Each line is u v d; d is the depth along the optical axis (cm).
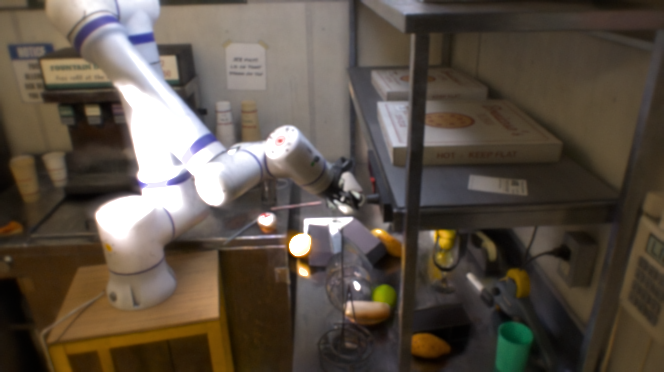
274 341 192.2
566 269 111.1
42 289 177.4
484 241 160.7
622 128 96.6
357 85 178.9
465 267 153.0
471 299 138.5
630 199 88.0
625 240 91.6
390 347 121.8
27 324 207.5
